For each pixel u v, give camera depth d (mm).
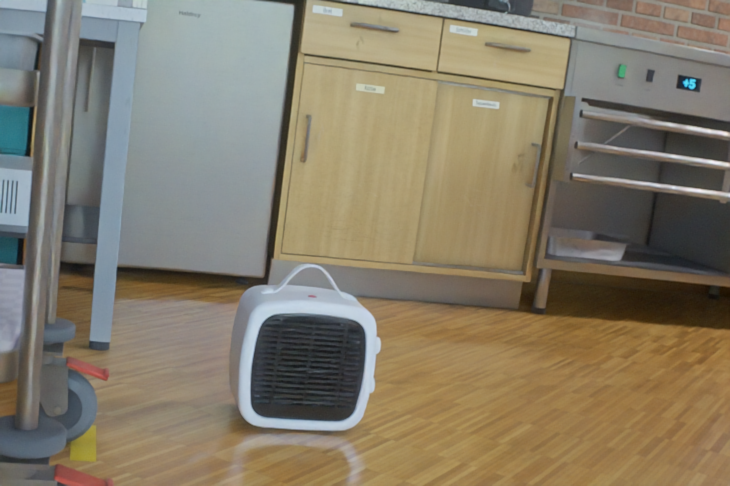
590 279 3817
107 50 2697
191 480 1477
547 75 2903
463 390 2132
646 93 2964
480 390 2147
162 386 1915
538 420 1975
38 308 1038
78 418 1544
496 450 1767
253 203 2862
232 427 1731
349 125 2863
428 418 1910
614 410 2107
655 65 2949
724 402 2275
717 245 3345
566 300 3399
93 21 1955
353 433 1774
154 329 2342
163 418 1735
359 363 1804
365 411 1909
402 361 2317
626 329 3015
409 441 1765
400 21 2795
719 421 2109
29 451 1037
